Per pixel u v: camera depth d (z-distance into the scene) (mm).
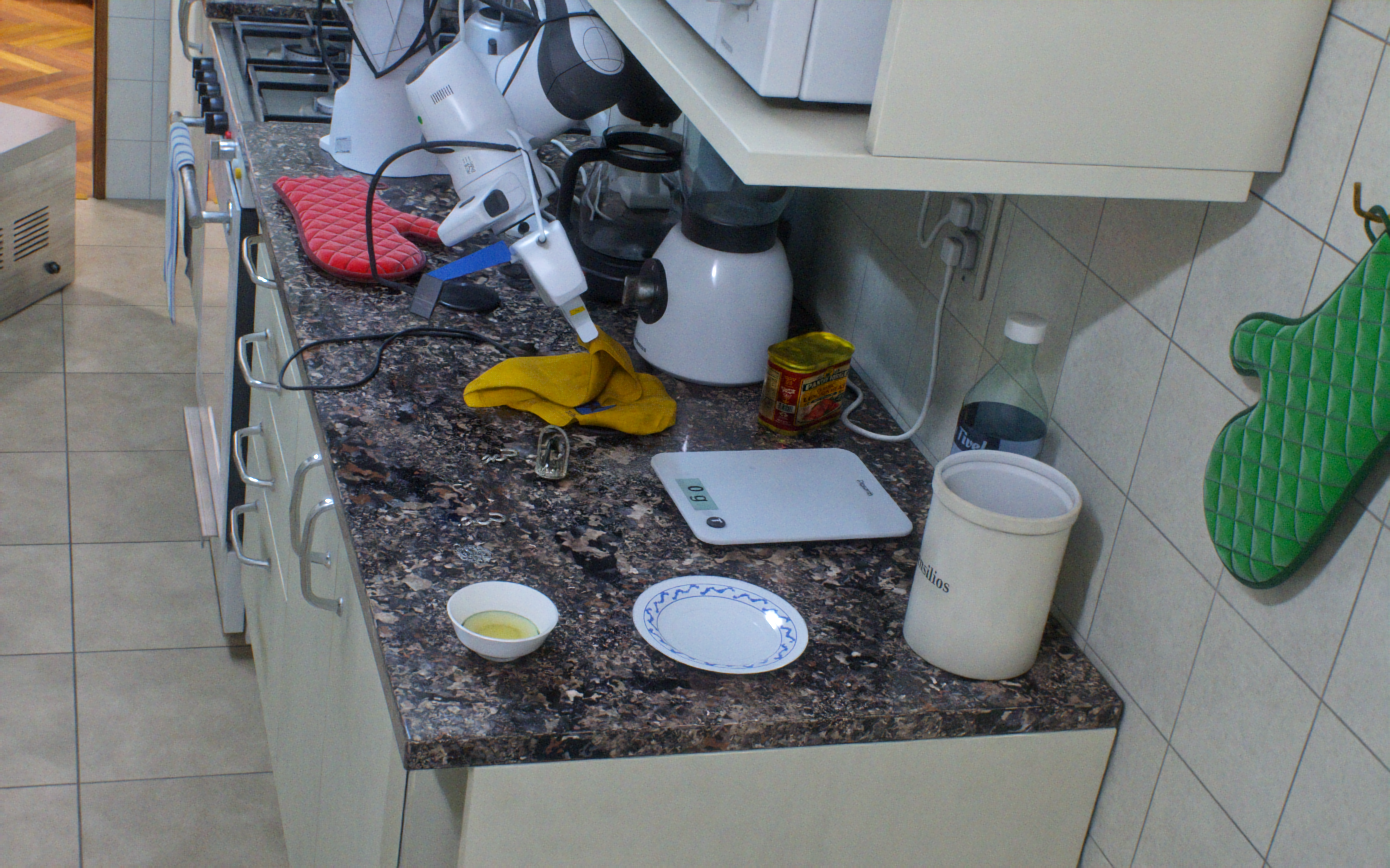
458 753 1492
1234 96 1413
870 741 1606
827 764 1604
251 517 2853
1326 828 1421
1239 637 1522
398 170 2551
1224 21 1382
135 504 3462
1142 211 1653
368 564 1690
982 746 1644
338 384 1992
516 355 2115
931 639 1664
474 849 1541
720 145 1381
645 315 2116
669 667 1613
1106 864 1713
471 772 1514
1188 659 1590
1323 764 1424
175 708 2948
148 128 4665
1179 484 1601
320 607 2006
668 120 2247
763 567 1782
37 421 3681
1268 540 1416
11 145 3919
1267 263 1486
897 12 1313
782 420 2023
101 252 4423
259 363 2744
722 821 1601
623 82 1946
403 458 1870
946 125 1358
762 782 1593
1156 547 1634
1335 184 1408
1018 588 1622
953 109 1353
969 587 1626
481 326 2170
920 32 1319
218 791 2789
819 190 2332
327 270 2215
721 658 1628
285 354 2460
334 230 2287
